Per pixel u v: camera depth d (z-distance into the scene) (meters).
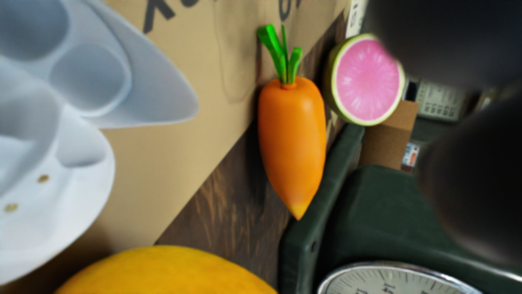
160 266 0.098
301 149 0.211
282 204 0.339
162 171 0.150
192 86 0.153
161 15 0.125
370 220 0.401
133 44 0.082
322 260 0.459
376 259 0.389
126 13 0.111
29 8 0.078
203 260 0.106
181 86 0.076
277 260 0.381
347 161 0.460
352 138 0.493
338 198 0.458
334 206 0.444
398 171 0.469
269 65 0.222
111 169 0.094
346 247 0.399
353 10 0.385
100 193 0.090
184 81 0.070
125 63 0.092
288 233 0.369
